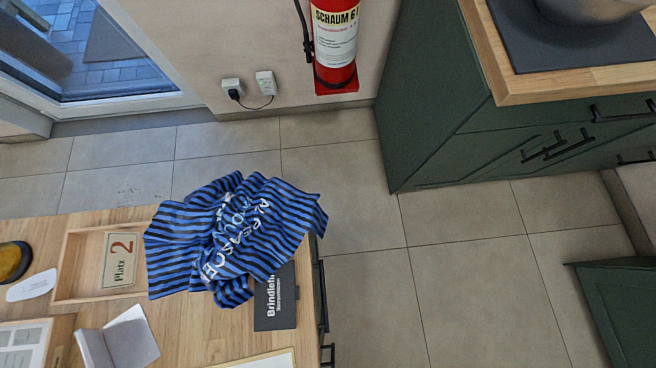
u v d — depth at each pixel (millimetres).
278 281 459
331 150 1376
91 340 405
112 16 925
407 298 1145
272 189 502
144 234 410
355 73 1013
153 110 1476
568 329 1094
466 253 1199
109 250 449
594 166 1128
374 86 1290
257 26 891
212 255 424
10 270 467
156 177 1350
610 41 444
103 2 871
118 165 1376
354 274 1181
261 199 491
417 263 1190
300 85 1222
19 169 1382
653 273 838
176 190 1325
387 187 1306
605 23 402
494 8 473
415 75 799
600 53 436
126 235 478
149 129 1441
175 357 439
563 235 1214
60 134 1443
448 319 1116
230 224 445
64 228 512
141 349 442
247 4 812
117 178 1353
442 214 1258
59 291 454
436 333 1100
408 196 1289
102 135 1435
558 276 1159
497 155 848
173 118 1459
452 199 1280
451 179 1110
